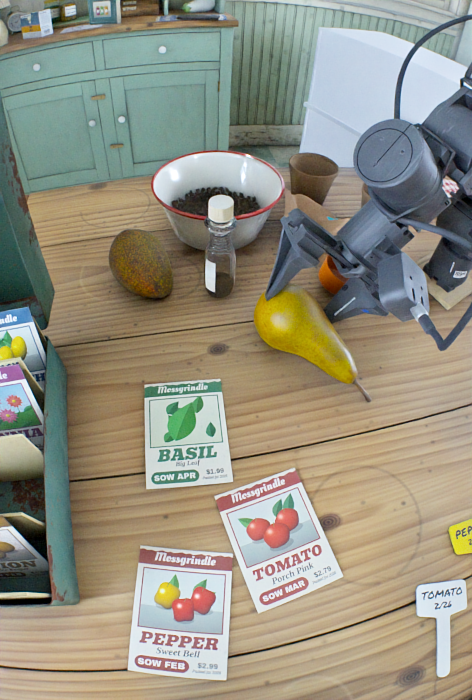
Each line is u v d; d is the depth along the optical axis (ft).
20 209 1.002
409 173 0.852
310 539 1.055
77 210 1.948
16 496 1.063
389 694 0.767
